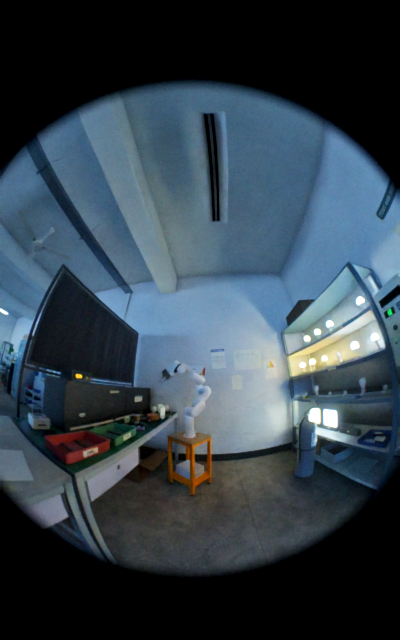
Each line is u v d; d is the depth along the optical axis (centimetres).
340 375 102.7
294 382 166.2
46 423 41.5
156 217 145.2
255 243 191.5
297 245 166.7
